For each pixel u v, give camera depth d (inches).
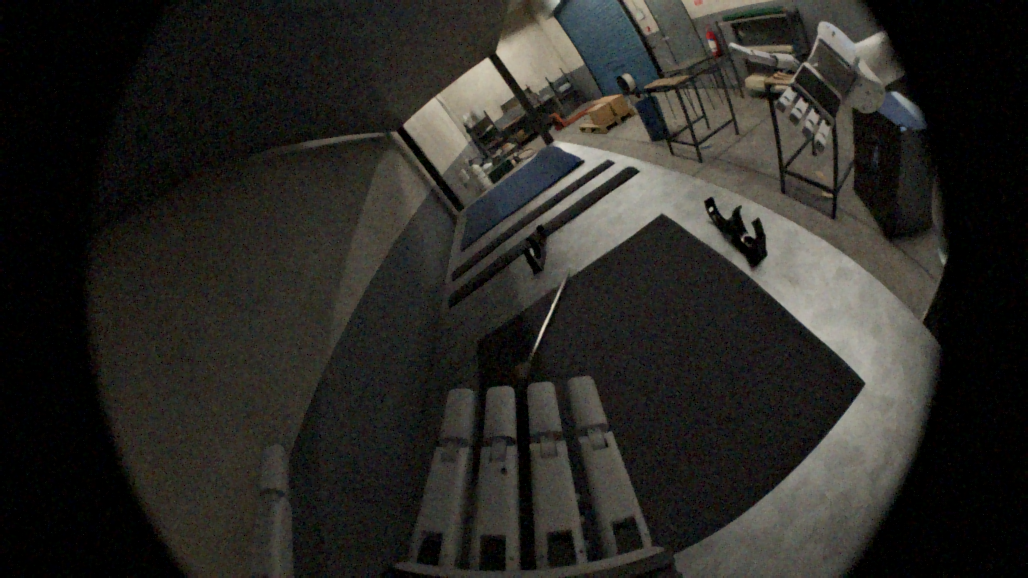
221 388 4.59
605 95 263.99
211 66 2.60
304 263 11.34
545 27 259.05
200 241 5.42
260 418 5.57
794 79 5.63
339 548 4.93
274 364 7.28
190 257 4.79
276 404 6.51
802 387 3.87
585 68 261.50
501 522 2.48
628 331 9.49
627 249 12.59
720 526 3.30
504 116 324.61
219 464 3.13
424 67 20.36
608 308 10.90
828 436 2.49
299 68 7.25
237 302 6.65
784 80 27.96
